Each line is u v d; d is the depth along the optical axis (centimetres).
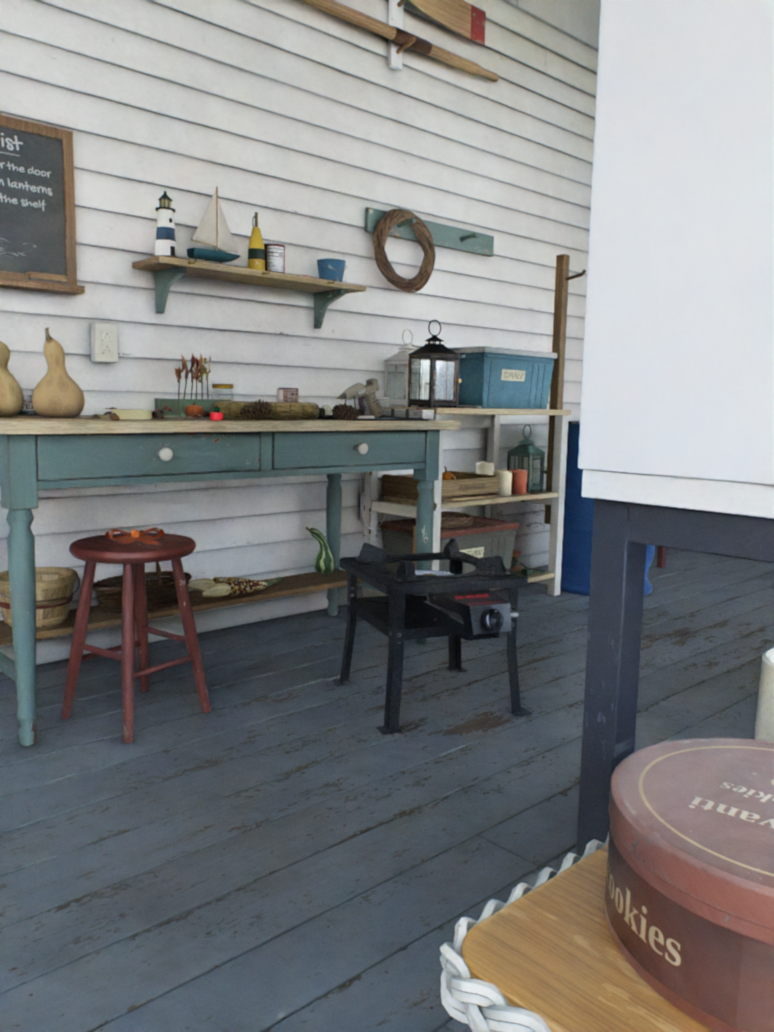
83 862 146.8
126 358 263.7
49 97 239.2
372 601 235.9
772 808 38.9
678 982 35.1
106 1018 110.0
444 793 175.4
